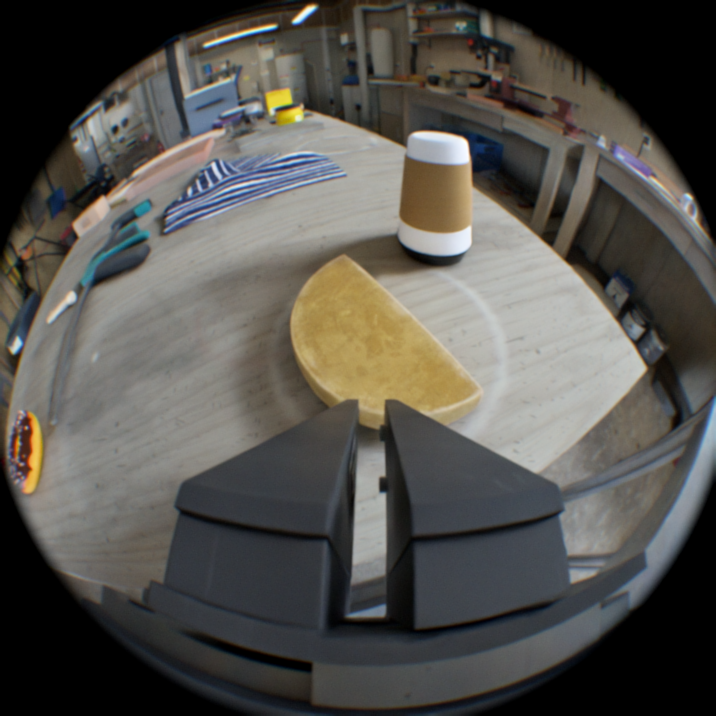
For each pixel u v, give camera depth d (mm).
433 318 203
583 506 750
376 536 131
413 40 1472
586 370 171
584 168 804
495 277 224
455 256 219
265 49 2465
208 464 154
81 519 119
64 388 190
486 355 184
